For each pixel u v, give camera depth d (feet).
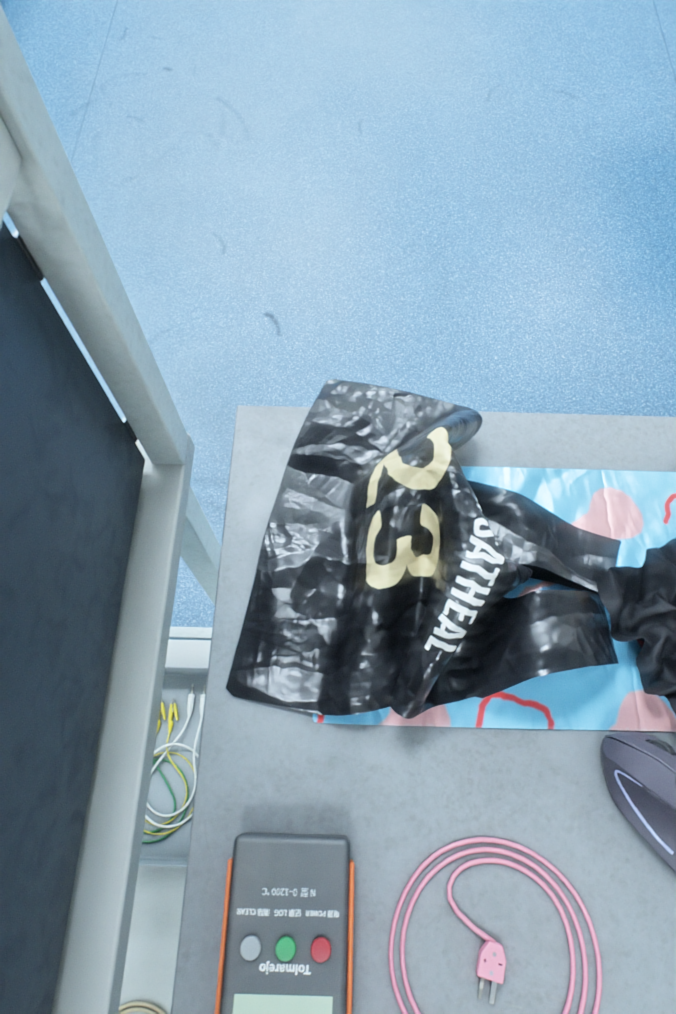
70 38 7.344
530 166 6.531
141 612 1.676
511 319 5.721
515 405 5.352
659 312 5.769
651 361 5.547
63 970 1.359
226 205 6.274
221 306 5.759
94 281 1.182
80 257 1.127
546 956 1.375
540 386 5.432
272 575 1.686
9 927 1.120
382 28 7.464
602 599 1.612
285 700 1.574
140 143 6.633
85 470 1.398
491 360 5.537
